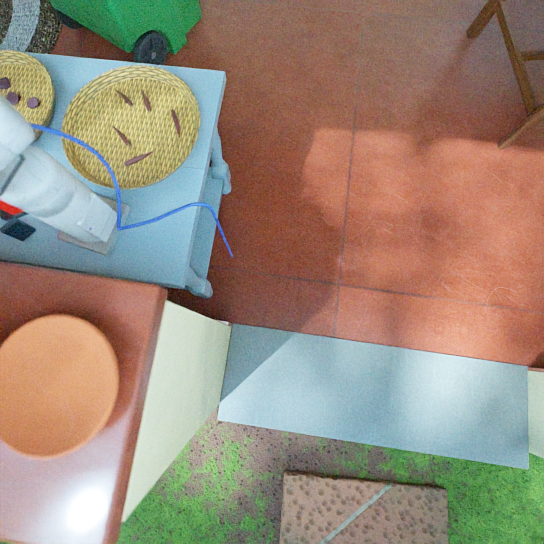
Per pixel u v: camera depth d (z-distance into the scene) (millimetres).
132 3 1090
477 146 1266
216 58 1381
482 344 1110
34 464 346
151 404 410
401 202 1225
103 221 619
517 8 1402
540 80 1323
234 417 1075
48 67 766
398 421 1060
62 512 335
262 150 1283
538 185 1227
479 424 1052
